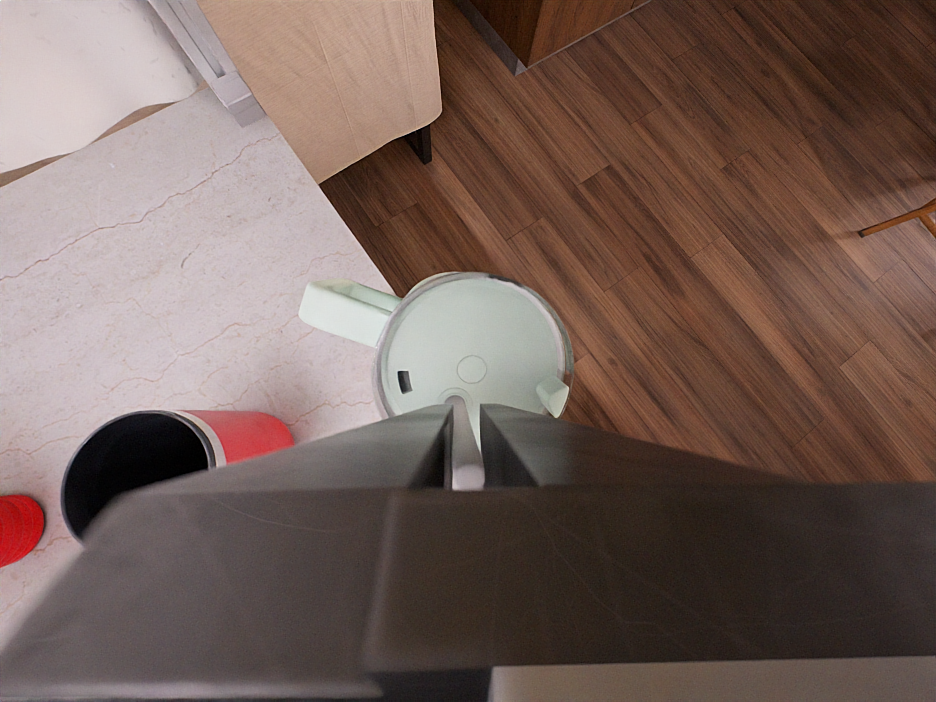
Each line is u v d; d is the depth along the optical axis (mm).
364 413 403
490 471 71
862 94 1621
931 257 1481
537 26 1260
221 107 464
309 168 1068
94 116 430
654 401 1292
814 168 1528
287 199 446
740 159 1513
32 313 400
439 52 1518
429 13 888
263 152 455
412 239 1350
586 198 1431
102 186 433
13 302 401
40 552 358
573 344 1313
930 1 1760
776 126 1557
